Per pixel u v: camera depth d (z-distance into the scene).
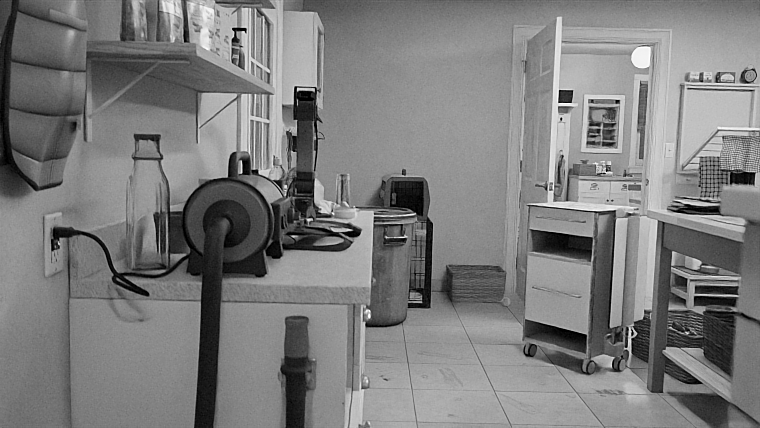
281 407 1.397
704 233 2.916
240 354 1.386
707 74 5.438
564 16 5.459
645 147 5.622
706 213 3.182
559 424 2.985
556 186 4.599
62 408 1.359
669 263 3.343
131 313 1.377
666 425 3.005
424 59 5.489
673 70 5.501
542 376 3.611
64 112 1.171
